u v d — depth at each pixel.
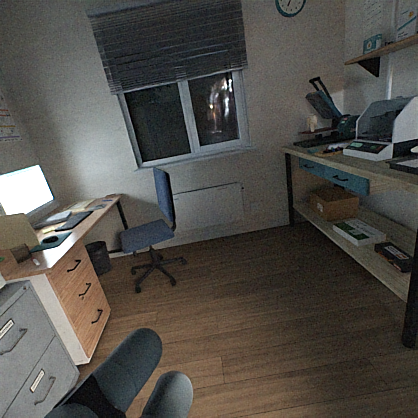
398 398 1.071
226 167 2.545
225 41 2.096
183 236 2.786
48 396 1.207
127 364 0.065
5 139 2.023
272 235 2.632
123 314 1.900
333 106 2.060
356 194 2.449
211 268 2.263
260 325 1.567
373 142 1.454
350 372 1.206
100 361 1.535
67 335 1.420
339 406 1.084
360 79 2.088
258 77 2.263
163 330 1.676
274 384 1.219
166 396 0.075
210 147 2.486
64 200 2.575
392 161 1.212
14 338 1.081
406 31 1.471
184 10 2.054
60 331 1.407
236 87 2.304
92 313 1.613
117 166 2.480
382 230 1.873
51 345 1.291
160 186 2.092
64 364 1.361
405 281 1.356
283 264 2.119
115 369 0.063
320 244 2.302
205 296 1.920
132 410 1.228
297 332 1.470
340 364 1.251
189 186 2.595
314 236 2.455
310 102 2.245
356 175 1.386
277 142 2.483
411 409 1.027
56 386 1.271
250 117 2.383
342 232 1.889
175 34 2.061
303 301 1.688
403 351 1.253
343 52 2.229
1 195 1.617
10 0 1.968
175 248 2.762
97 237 2.746
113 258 2.812
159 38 2.068
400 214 1.934
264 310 1.677
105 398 0.058
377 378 1.160
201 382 1.295
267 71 2.250
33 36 2.061
